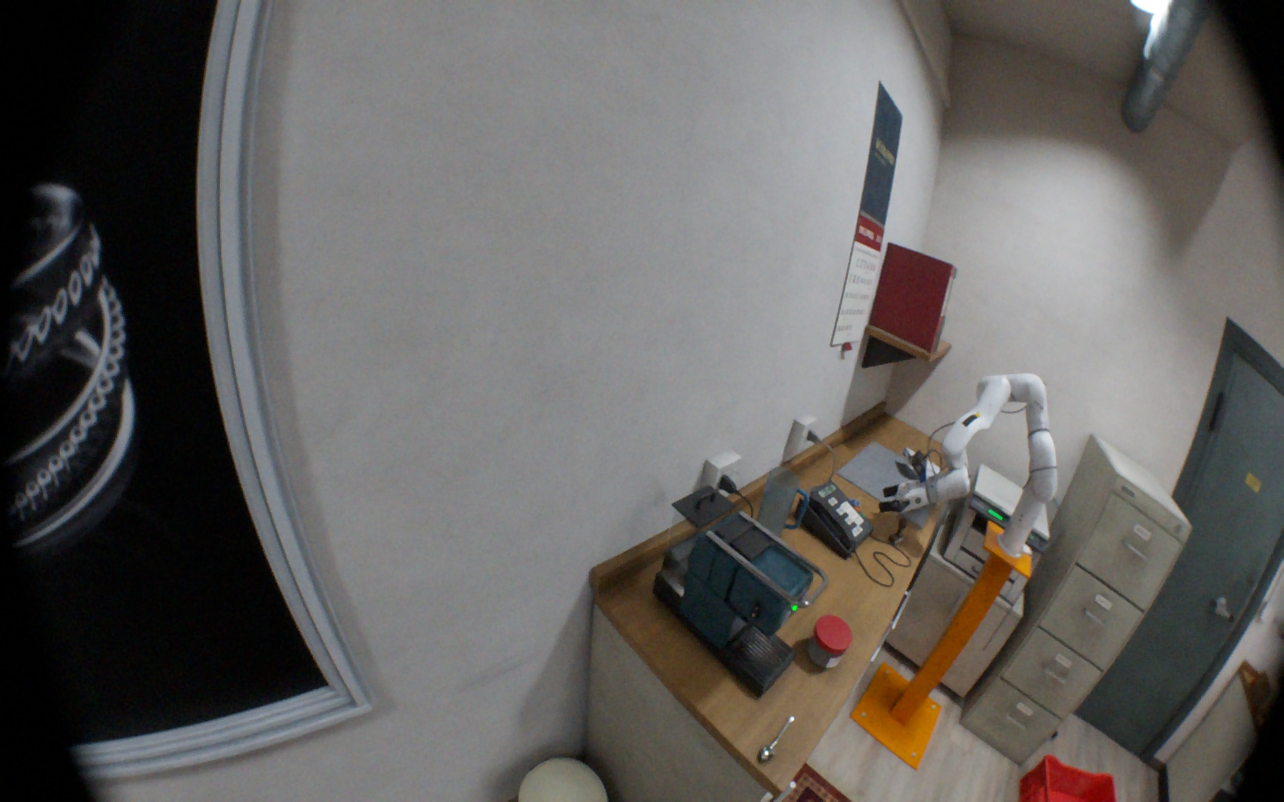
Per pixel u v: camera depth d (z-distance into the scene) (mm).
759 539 746
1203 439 743
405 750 635
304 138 267
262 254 278
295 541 364
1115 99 824
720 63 597
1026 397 986
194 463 259
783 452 1355
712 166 681
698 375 873
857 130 992
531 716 909
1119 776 805
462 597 634
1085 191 1119
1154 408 993
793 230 932
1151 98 535
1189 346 787
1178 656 754
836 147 942
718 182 706
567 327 605
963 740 1336
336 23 234
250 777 350
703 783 691
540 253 529
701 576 754
